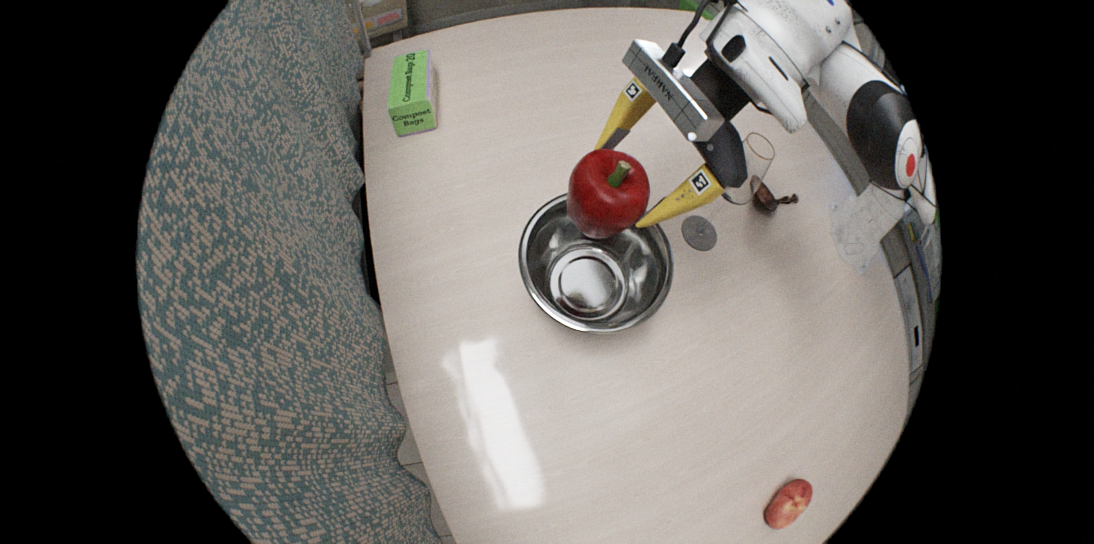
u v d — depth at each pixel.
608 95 0.732
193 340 0.118
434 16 2.258
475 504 0.409
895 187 0.150
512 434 0.456
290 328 0.256
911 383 0.552
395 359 0.492
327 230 0.432
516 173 0.632
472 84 0.736
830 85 0.186
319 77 0.458
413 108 0.608
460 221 0.589
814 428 0.441
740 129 0.718
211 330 0.144
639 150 0.666
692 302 0.542
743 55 0.168
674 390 0.484
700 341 0.515
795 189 0.655
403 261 0.557
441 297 0.535
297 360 0.257
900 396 0.424
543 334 0.517
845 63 0.156
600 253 0.571
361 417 0.324
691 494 0.414
